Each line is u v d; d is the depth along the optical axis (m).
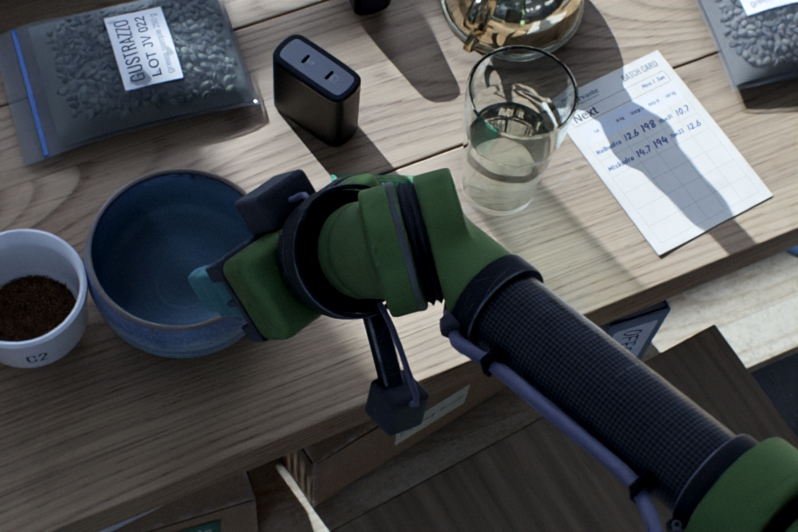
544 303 0.586
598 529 1.069
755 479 0.513
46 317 0.916
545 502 1.076
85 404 0.912
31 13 1.047
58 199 0.978
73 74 0.997
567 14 1.042
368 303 0.705
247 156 1.004
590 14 1.082
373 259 0.611
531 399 0.574
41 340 0.859
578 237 0.993
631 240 0.995
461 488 1.076
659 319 1.427
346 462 1.465
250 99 1.013
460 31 1.062
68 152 0.996
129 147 1.001
